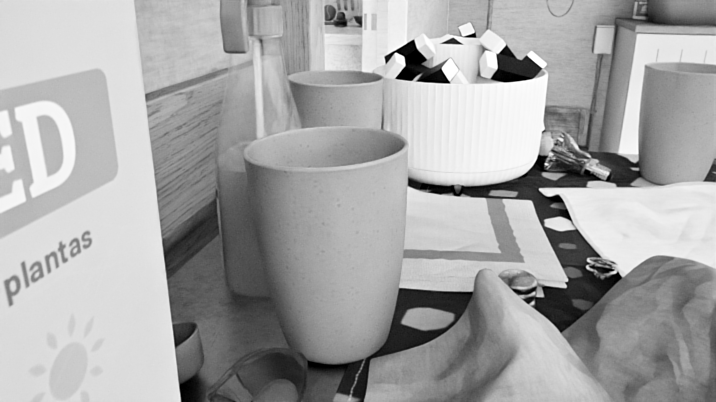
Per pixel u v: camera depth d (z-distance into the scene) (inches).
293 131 13.52
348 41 76.55
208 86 20.89
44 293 4.81
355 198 10.99
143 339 6.32
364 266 11.61
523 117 21.41
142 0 18.82
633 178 24.87
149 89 19.61
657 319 11.74
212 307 15.04
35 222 4.65
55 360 5.01
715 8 94.88
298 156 13.72
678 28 94.45
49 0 4.61
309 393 11.98
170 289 15.88
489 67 20.69
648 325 11.82
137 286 6.13
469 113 20.70
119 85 5.56
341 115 19.44
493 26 118.99
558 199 22.45
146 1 19.03
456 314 14.76
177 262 19.84
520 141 21.71
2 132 4.27
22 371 4.65
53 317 4.94
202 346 13.46
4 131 4.29
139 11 18.71
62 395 5.13
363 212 11.16
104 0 5.25
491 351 10.68
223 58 24.65
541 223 20.25
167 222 18.97
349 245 11.31
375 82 19.70
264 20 13.97
